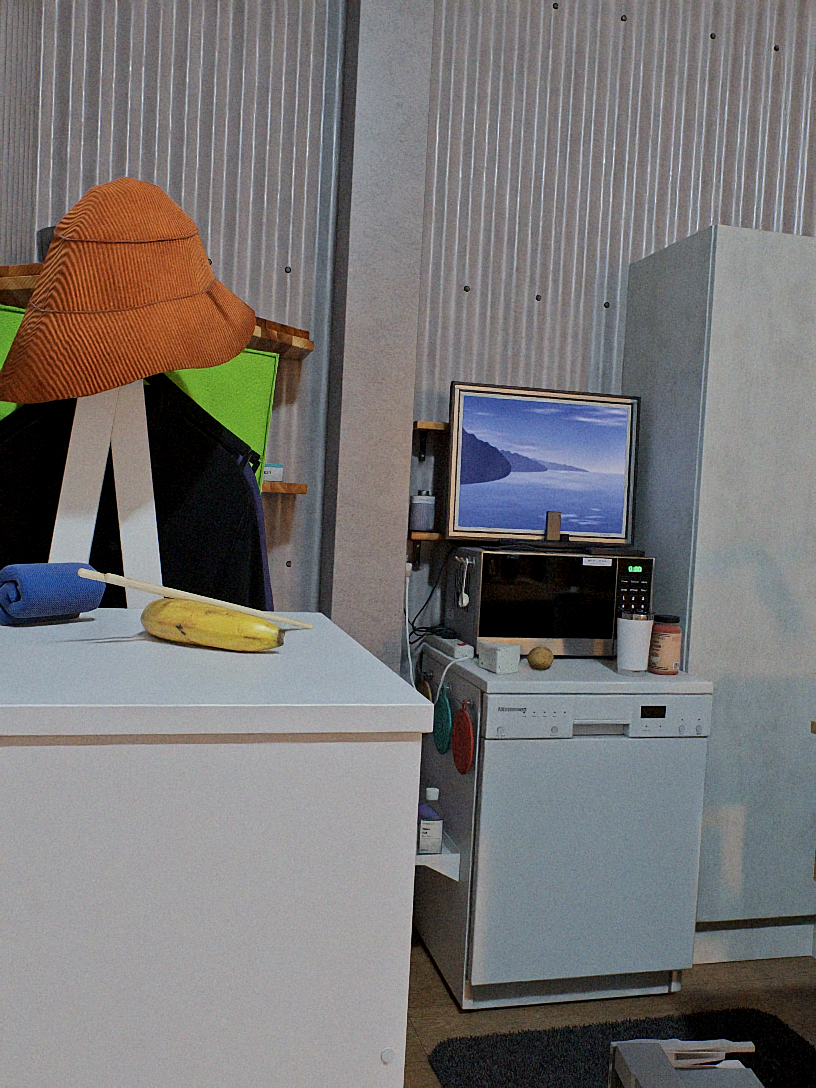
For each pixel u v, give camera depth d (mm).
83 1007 584
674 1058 1309
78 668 679
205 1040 603
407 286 2665
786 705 2696
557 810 2354
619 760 2387
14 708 560
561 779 2352
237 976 606
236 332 1038
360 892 622
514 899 2341
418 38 2631
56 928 577
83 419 1036
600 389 3040
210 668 705
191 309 1001
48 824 572
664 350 2797
